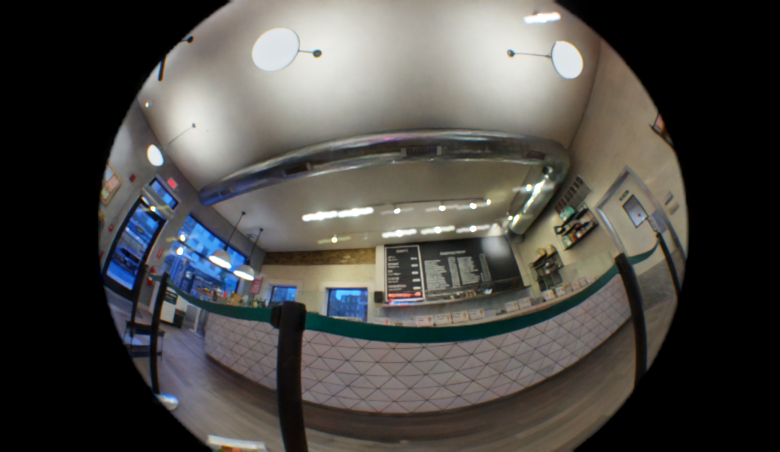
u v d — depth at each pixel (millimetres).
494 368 955
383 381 1013
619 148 817
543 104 1435
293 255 5173
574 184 2122
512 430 323
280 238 4543
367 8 611
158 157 701
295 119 1818
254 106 1462
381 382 1008
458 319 1319
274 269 4892
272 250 5235
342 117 1912
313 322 337
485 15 537
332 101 1688
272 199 3150
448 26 801
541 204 2752
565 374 662
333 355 1165
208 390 374
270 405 636
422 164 2672
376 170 2762
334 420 679
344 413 821
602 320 827
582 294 271
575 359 724
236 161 2173
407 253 4699
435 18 723
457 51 1094
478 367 993
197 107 1009
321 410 806
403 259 4601
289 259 5093
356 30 876
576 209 2102
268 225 3951
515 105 1596
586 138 1430
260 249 5041
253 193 2922
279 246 4977
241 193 2308
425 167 2725
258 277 1900
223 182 2080
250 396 640
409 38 1000
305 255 5139
